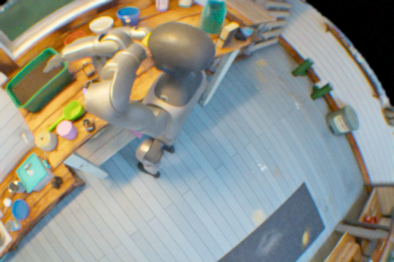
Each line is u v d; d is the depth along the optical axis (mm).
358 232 1282
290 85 1555
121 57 305
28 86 639
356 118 1202
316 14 514
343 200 1649
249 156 1600
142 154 903
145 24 693
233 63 1455
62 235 1612
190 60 304
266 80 1551
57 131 662
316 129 1591
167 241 1632
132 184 1597
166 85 449
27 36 508
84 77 710
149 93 481
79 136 728
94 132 729
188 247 1639
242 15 835
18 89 638
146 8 682
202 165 1598
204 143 1586
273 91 1560
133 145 1576
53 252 1620
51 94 686
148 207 1611
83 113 724
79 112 671
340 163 1620
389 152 926
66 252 1622
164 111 462
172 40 280
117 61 293
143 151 892
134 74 321
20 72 593
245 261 1654
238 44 708
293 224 1643
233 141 1589
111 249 1627
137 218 1615
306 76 1545
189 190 1609
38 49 588
